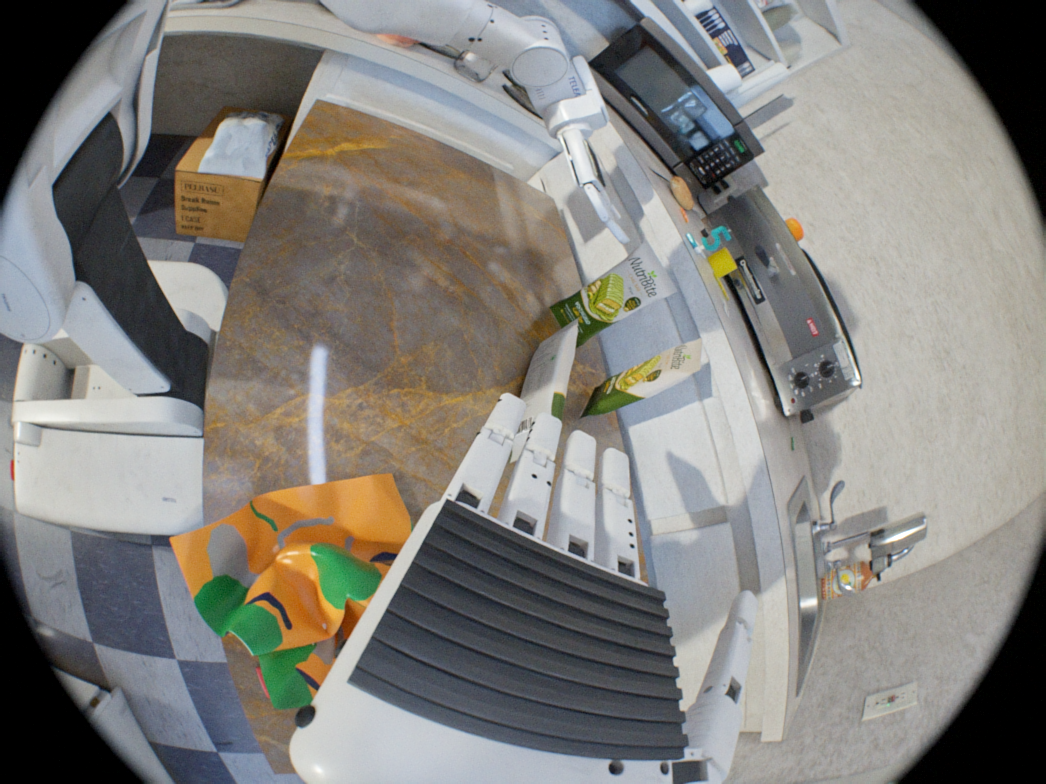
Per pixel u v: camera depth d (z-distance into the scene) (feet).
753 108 2.947
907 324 1.877
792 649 1.079
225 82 2.145
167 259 2.252
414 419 1.126
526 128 2.363
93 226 0.384
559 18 2.680
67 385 0.918
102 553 1.113
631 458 2.053
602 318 1.630
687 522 1.725
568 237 2.506
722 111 2.288
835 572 1.897
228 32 0.886
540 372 1.382
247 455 0.748
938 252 1.472
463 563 0.247
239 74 2.161
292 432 0.856
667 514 1.766
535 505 0.398
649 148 2.906
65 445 0.687
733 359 1.540
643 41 2.029
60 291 0.264
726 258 1.983
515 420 0.534
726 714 0.203
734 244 2.172
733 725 0.190
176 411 1.178
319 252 1.091
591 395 1.767
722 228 1.872
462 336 1.386
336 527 0.824
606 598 0.270
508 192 2.047
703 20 2.135
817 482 2.548
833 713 0.761
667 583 1.690
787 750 0.711
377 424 1.037
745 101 2.502
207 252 2.609
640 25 1.905
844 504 2.283
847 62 1.636
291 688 0.414
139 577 1.324
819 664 1.318
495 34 0.899
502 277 1.680
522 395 1.402
